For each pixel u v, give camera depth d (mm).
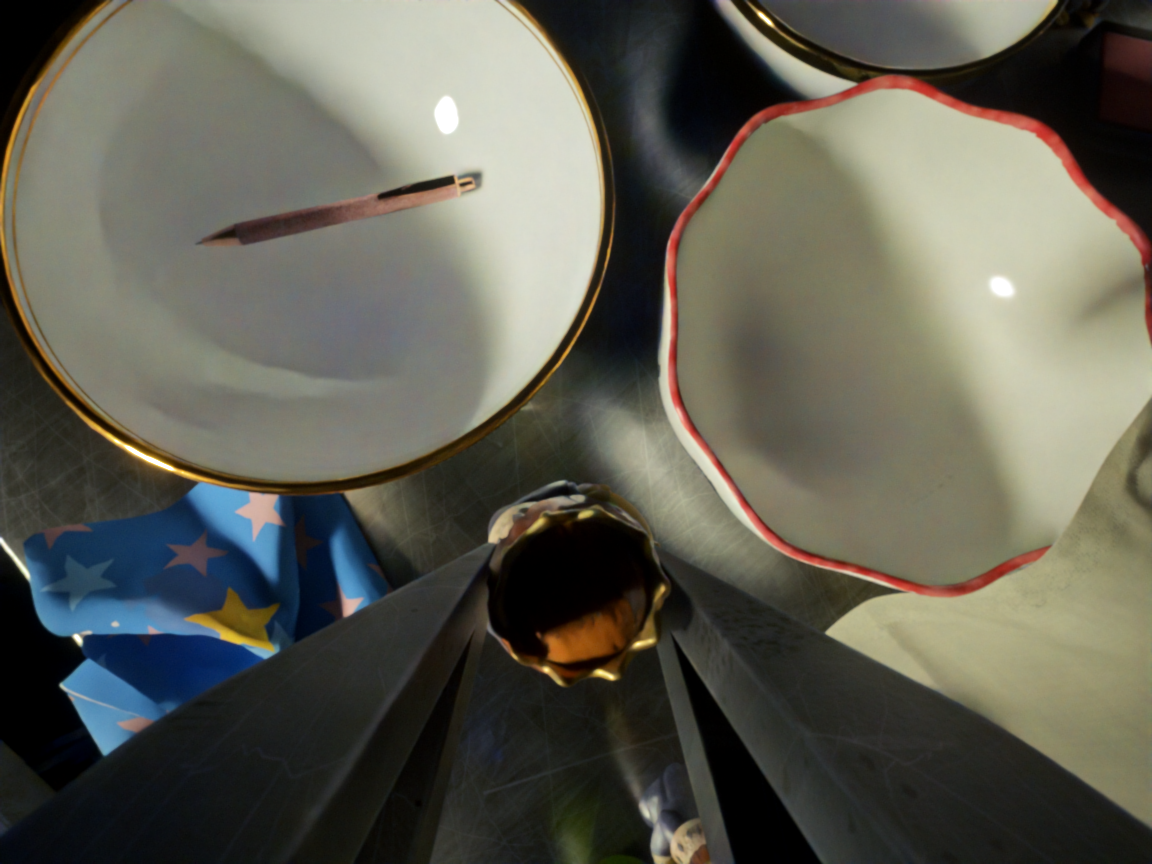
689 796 282
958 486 300
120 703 273
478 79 278
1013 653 282
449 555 312
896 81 259
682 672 87
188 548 290
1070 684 270
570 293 255
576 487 133
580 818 299
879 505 305
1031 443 289
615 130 348
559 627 78
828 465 316
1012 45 278
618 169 345
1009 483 285
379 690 57
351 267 312
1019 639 273
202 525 298
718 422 311
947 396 322
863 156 296
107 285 254
